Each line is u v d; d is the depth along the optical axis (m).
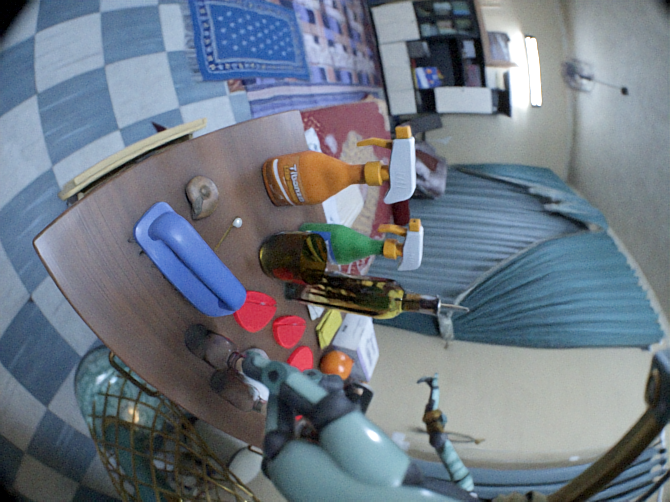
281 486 0.060
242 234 0.320
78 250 0.121
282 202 0.357
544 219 2.037
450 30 2.115
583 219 1.569
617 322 0.797
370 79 2.565
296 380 0.090
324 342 0.549
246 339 0.340
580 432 0.609
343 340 0.615
